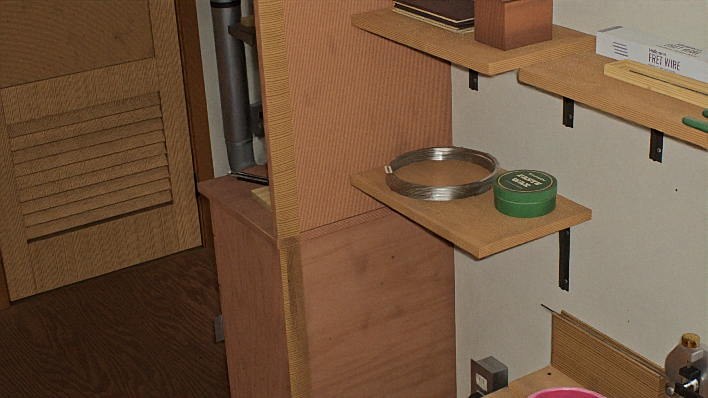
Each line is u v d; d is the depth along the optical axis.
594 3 1.807
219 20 3.824
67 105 3.744
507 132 2.086
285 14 1.983
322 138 2.107
